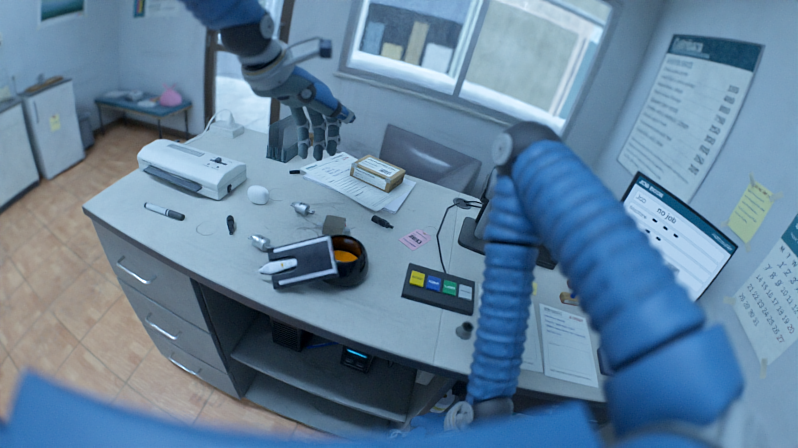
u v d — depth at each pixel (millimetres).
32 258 1075
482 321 445
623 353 198
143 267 615
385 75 2044
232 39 325
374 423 1106
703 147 931
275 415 1100
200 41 2032
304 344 965
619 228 250
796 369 314
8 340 670
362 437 125
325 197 842
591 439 141
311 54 375
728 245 608
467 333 574
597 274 242
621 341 204
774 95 506
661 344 176
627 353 194
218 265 563
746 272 621
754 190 630
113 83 2283
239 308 850
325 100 521
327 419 1070
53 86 1290
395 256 725
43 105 1261
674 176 1120
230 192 754
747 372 494
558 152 343
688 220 678
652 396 156
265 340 932
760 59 542
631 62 1540
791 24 320
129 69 2265
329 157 1011
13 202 1241
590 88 1758
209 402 1039
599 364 590
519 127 398
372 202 860
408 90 2016
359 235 752
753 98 621
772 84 506
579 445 137
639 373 171
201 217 652
